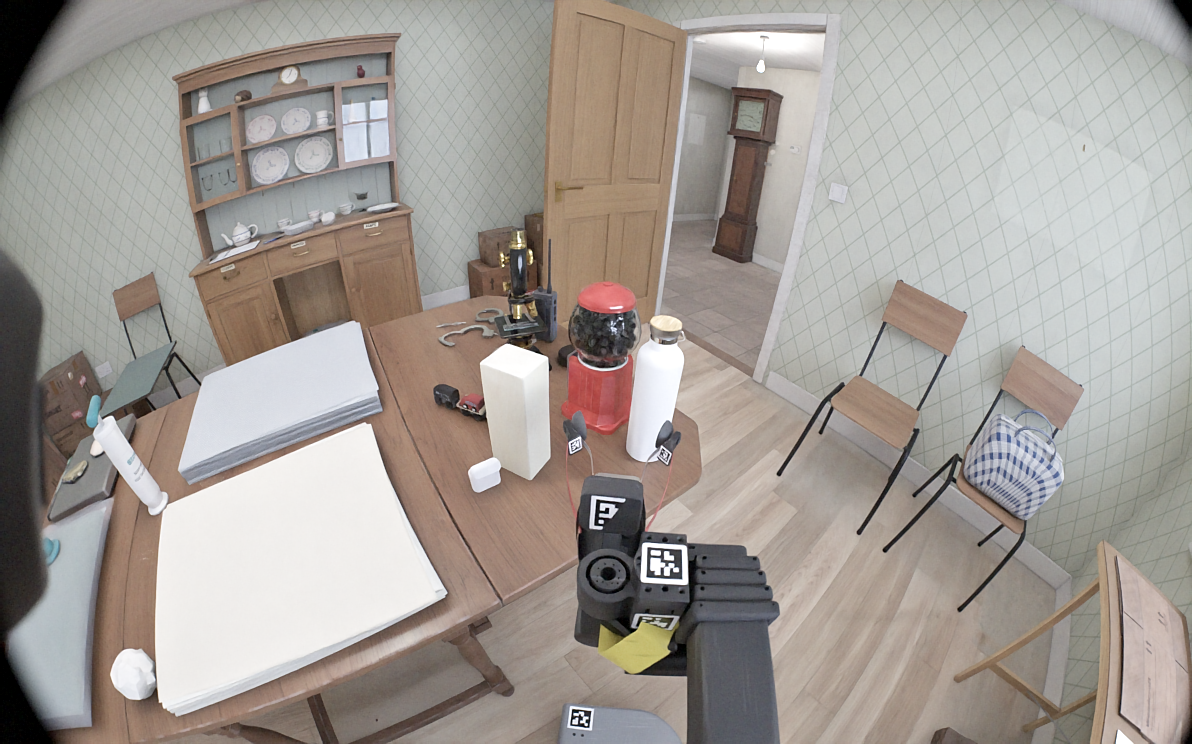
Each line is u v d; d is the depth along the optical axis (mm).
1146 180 376
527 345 854
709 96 5039
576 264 2123
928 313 1318
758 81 3438
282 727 568
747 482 1640
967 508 1397
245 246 1455
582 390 729
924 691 800
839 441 1896
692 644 217
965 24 704
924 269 1342
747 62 3252
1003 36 608
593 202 1977
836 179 1513
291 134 1387
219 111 998
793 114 3336
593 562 270
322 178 1777
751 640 198
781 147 3621
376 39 1374
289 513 464
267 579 365
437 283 2748
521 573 492
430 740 702
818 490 1610
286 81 1208
